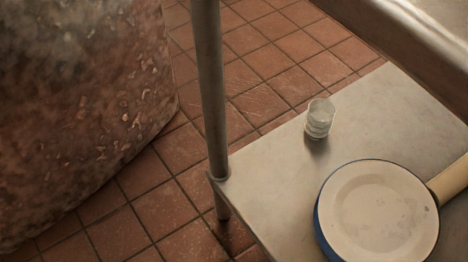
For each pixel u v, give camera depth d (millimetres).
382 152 881
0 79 650
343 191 773
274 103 1303
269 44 1479
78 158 944
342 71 1387
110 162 1059
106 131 977
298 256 745
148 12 891
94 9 743
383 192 777
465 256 721
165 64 1058
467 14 185
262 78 1372
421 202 741
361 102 972
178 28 1552
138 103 1032
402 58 201
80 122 883
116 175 1154
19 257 996
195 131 1243
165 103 1151
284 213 801
